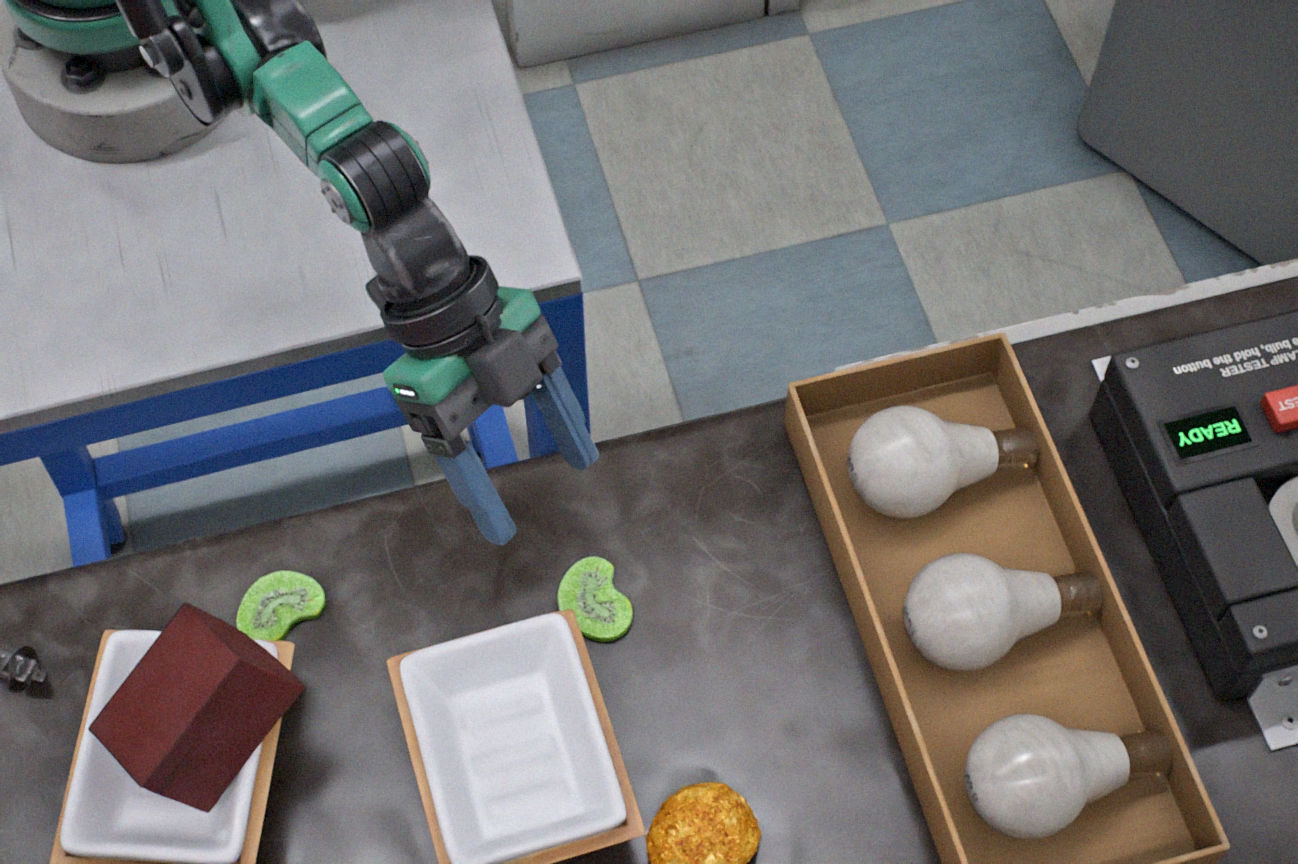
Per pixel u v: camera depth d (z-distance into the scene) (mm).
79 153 1113
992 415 1052
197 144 1123
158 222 1094
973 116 2271
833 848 932
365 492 2017
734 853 910
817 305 2134
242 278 1074
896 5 2361
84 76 1079
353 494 2016
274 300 1066
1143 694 948
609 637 984
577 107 2282
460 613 997
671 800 926
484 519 934
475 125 1129
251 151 1120
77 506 1854
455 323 881
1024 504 1023
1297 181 2015
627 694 973
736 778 950
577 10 2253
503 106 1136
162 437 2053
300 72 879
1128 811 936
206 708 868
